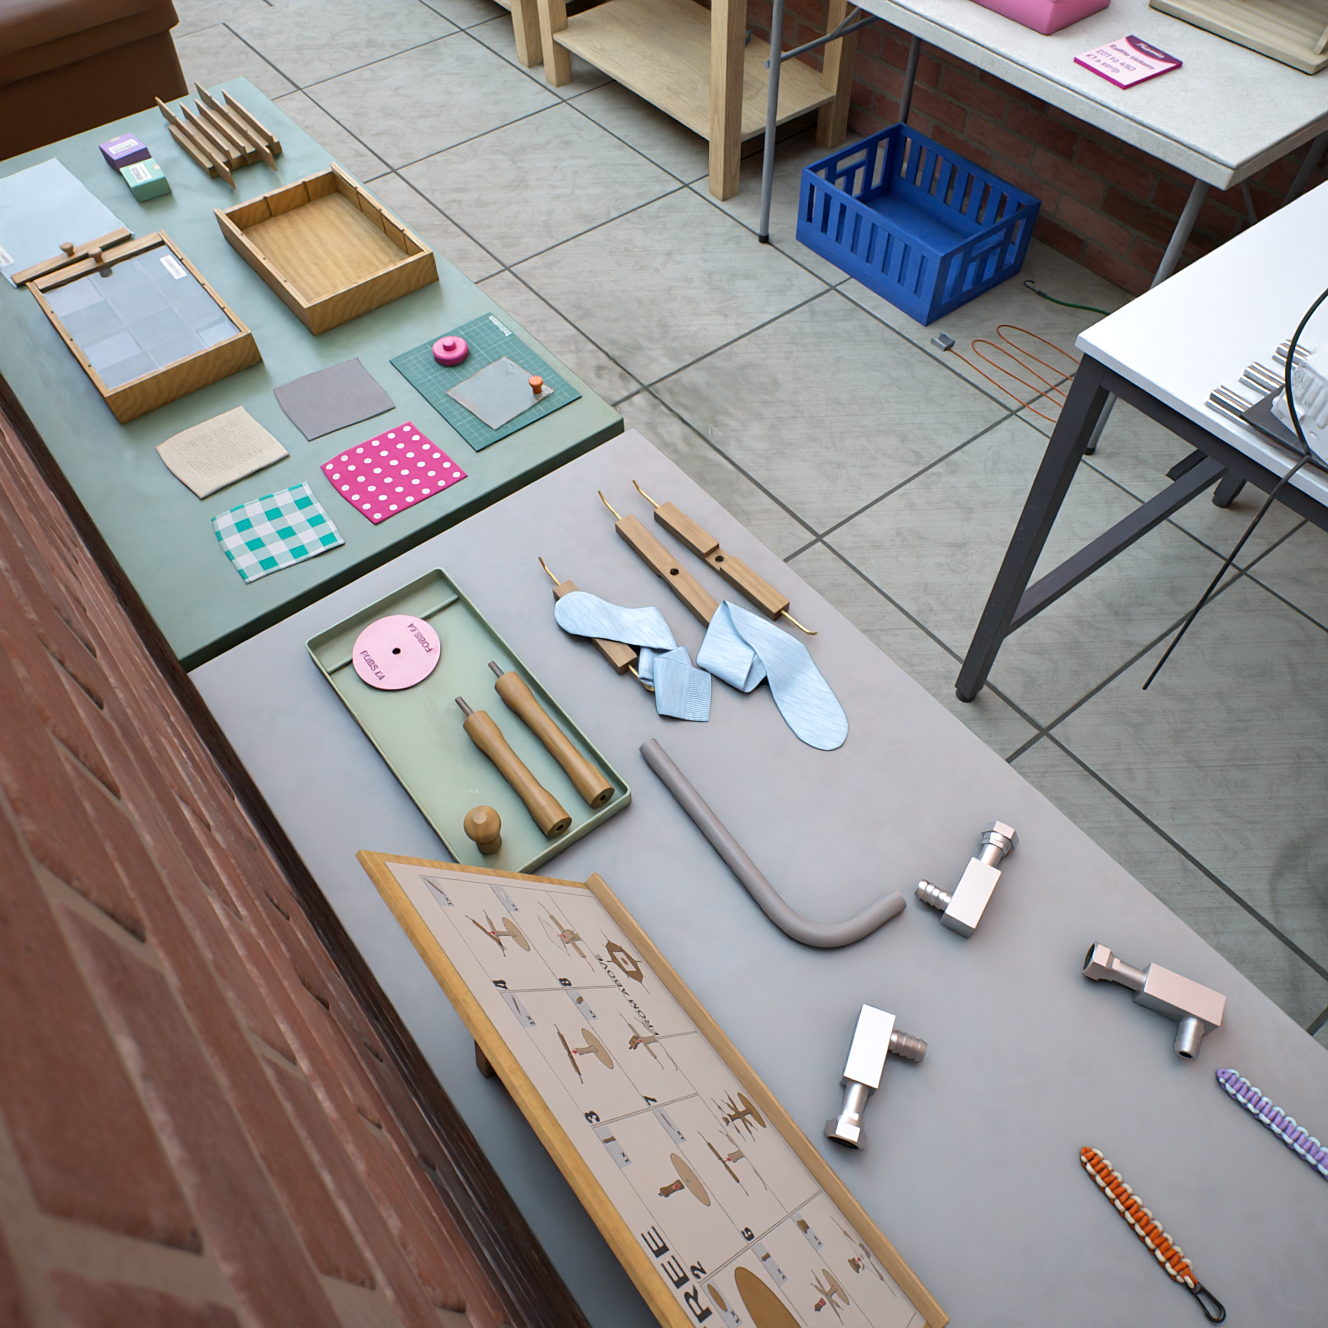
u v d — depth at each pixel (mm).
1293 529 2177
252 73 3375
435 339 1403
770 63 2408
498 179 2988
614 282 2703
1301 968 1656
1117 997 889
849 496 2258
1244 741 1891
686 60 3032
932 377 2469
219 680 1097
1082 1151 817
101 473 1276
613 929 907
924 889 924
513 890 806
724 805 1001
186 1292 190
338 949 1119
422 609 1141
